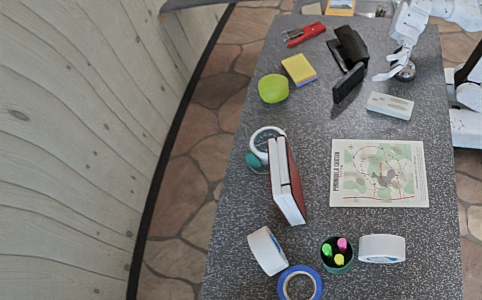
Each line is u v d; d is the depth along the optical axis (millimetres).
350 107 934
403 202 823
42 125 749
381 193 828
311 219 791
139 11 1180
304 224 784
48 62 739
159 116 1646
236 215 778
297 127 892
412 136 912
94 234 1135
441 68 1033
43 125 753
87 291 1049
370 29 1084
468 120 1625
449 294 747
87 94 969
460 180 1911
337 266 747
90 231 1104
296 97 935
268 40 1028
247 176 821
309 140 879
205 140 1877
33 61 703
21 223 707
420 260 774
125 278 1385
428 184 856
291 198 605
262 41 2252
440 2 873
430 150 898
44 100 744
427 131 923
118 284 1317
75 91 881
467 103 1595
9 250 682
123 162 1351
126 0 1036
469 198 1869
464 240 1765
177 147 1843
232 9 2395
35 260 753
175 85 1771
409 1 863
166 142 1759
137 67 1330
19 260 705
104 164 1192
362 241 694
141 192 1541
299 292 720
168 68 1649
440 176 869
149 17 1296
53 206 837
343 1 1376
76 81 873
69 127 889
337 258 627
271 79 846
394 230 798
